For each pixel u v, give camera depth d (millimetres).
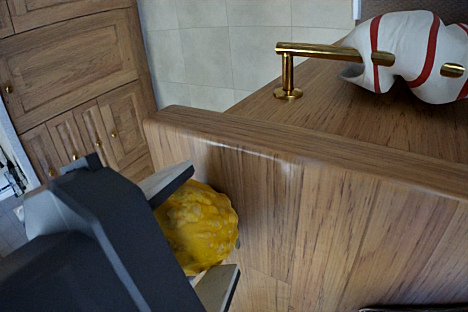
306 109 252
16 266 58
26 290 50
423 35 189
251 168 172
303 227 172
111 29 1219
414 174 126
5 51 824
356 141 158
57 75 1049
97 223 72
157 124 206
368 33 213
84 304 61
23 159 963
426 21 202
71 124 1168
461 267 119
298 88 290
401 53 199
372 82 228
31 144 1022
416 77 196
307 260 187
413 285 144
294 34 1020
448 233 116
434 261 128
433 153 173
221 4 1117
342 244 161
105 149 1370
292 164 153
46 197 76
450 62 182
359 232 149
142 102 1512
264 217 189
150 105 1648
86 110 1222
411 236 130
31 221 85
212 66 1320
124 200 83
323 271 184
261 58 1155
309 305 217
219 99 1403
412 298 149
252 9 1056
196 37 1281
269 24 1053
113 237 75
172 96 1589
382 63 213
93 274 67
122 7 1226
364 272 162
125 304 73
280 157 156
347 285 177
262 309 269
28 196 81
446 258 123
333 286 186
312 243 175
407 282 146
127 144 1493
